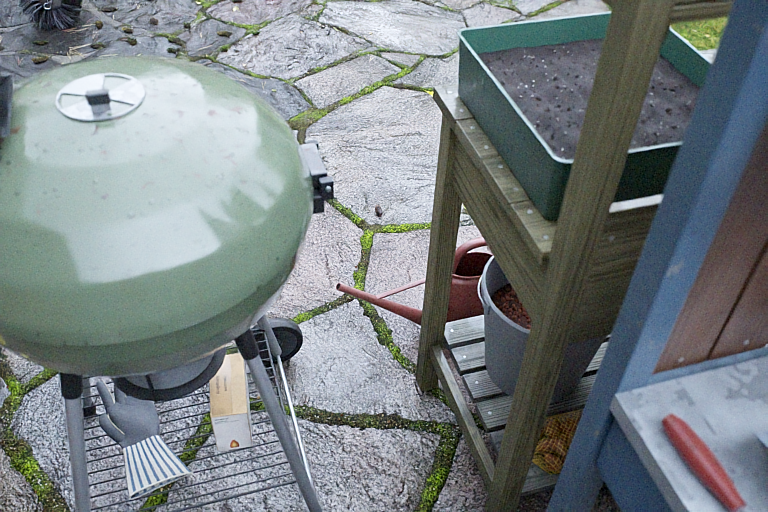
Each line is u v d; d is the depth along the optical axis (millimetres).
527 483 1522
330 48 3199
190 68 1179
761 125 690
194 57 3096
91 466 1744
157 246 960
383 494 1717
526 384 1247
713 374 978
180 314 989
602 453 1041
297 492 1713
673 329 910
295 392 1910
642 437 905
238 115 1105
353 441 1814
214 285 1002
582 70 1309
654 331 878
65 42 3162
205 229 988
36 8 3201
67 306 948
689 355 964
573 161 966
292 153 1145
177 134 1026
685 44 1297
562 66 1311
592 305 1127
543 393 1250
